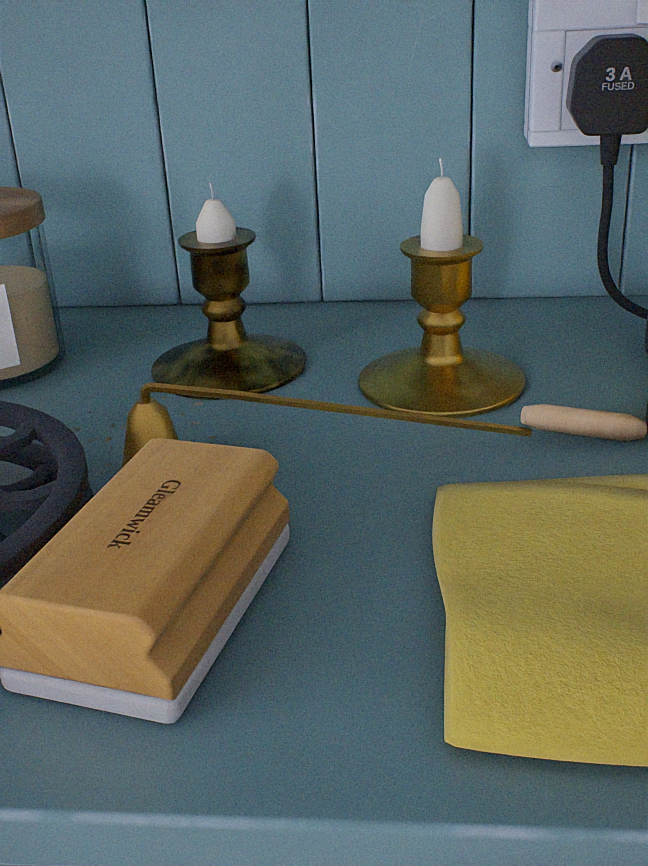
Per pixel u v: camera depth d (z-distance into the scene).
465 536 0.374
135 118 0.609
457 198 0.481
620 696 0.283
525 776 0.283
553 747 0.280
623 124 0.531
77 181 0.630
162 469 0.372
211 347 0.548
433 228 0.483
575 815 0.270
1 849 0.287
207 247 0.514
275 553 0.380
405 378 0.512
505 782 0.281
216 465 0.372
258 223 0.632
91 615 0.296
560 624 0.309
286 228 0.632
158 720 0.307
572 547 0.358
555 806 0.273
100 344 0.607
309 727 0.305
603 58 0.517
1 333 0.536
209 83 0.596
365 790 0.281
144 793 0.285
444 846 0.270
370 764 0.290
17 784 0.290
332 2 0.570
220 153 0.614
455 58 0.577
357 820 0.272
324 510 0.419
